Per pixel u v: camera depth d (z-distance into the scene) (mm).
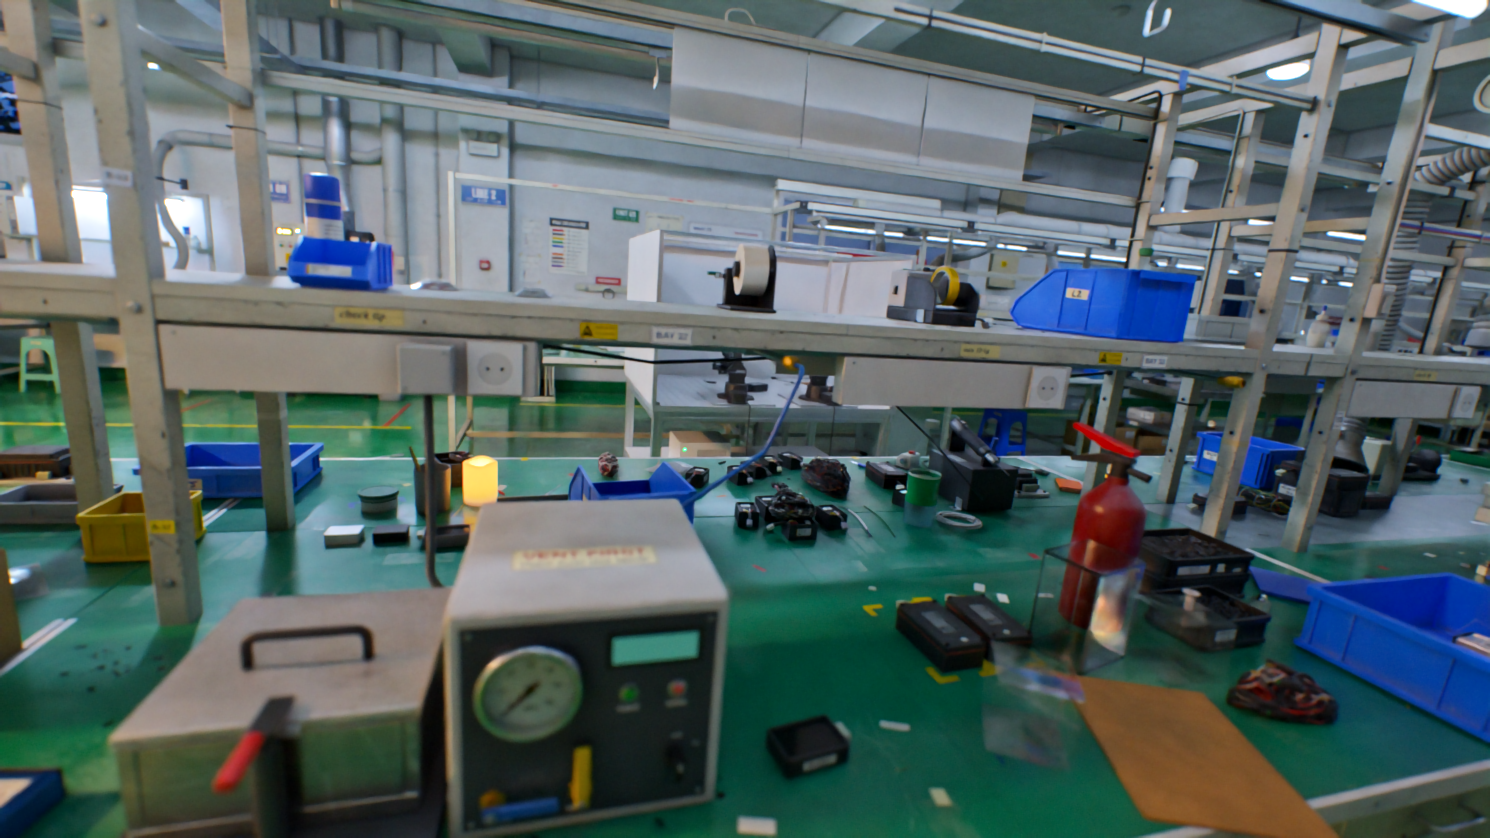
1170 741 851
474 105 1254
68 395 1145
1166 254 5495
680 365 4273
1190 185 8548
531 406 6354
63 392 1142
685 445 3667
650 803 675
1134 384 5287
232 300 875
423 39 6098
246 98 1109
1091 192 1688
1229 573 1286
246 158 1140
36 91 1043
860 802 714
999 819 705
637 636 625
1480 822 933
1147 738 853
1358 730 914
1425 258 2056
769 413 3393
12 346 5800
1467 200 2066
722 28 1347
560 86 6553
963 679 962
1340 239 10047
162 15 5576
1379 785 805
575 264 6977
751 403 3366
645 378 3351
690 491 1268
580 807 625
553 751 628
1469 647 1117
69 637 895
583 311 1006
